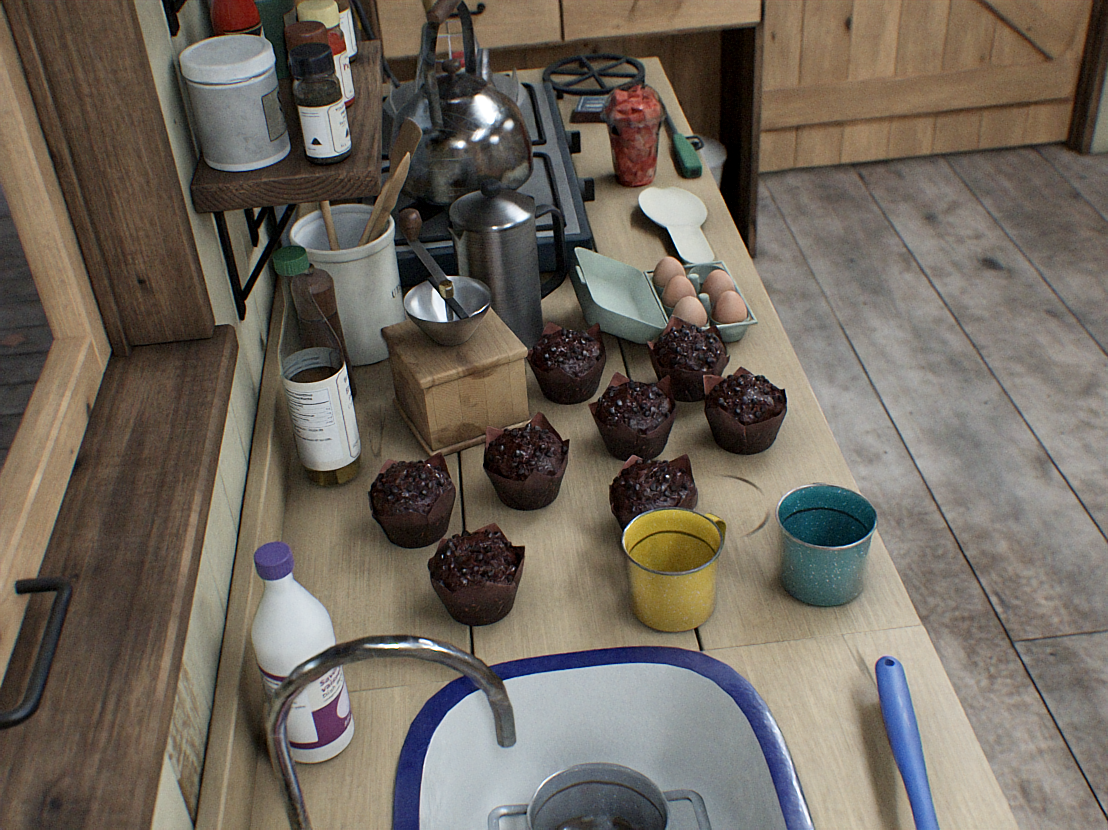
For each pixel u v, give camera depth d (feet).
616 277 5.434
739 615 3.946
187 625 2.999
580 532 4.301
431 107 5.379
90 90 3.398
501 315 5.068
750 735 3.591
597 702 3.863
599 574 4.131
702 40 11.769
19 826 2.477
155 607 2.943
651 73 7.539
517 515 4.391
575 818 3.875
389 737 3.645
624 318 4.985
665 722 3.891
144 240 3.659
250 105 3.781
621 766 3.789
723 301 5.082
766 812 3.500
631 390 4.545
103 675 2.782
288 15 4.406
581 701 3.856
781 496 4.387
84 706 2.714
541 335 5.256
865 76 12.466
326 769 3.568
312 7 4.050
